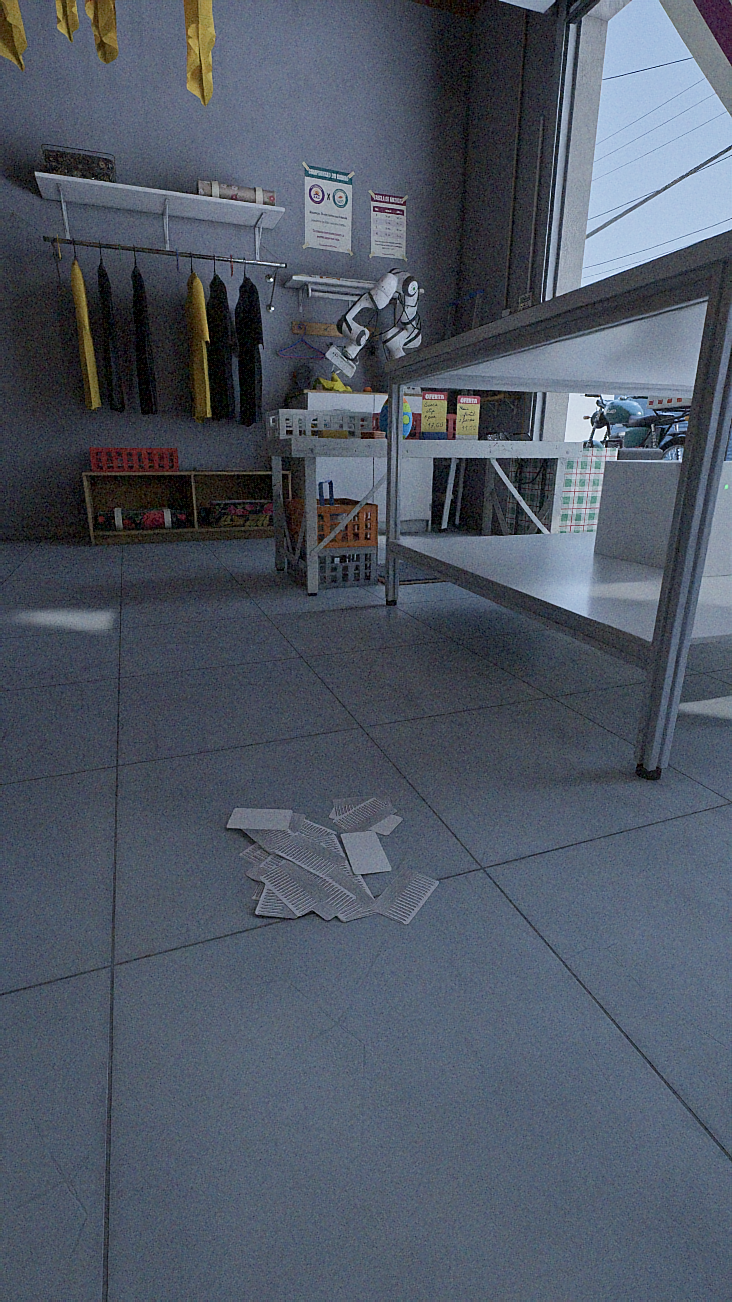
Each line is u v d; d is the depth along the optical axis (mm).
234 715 1235
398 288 3501
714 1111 497
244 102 3373
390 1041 555
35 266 3260
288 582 2489
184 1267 400
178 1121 487
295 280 3573
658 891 747
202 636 1759
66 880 759
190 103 3289
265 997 598
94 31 1778
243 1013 581
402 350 3769
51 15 2992
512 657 1596
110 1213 428
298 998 598
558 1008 589
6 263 3213
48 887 747
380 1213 429
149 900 726
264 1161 460
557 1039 558
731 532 1451
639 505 1623
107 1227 421
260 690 1365
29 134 3094
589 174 3090
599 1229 421
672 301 861
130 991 604
